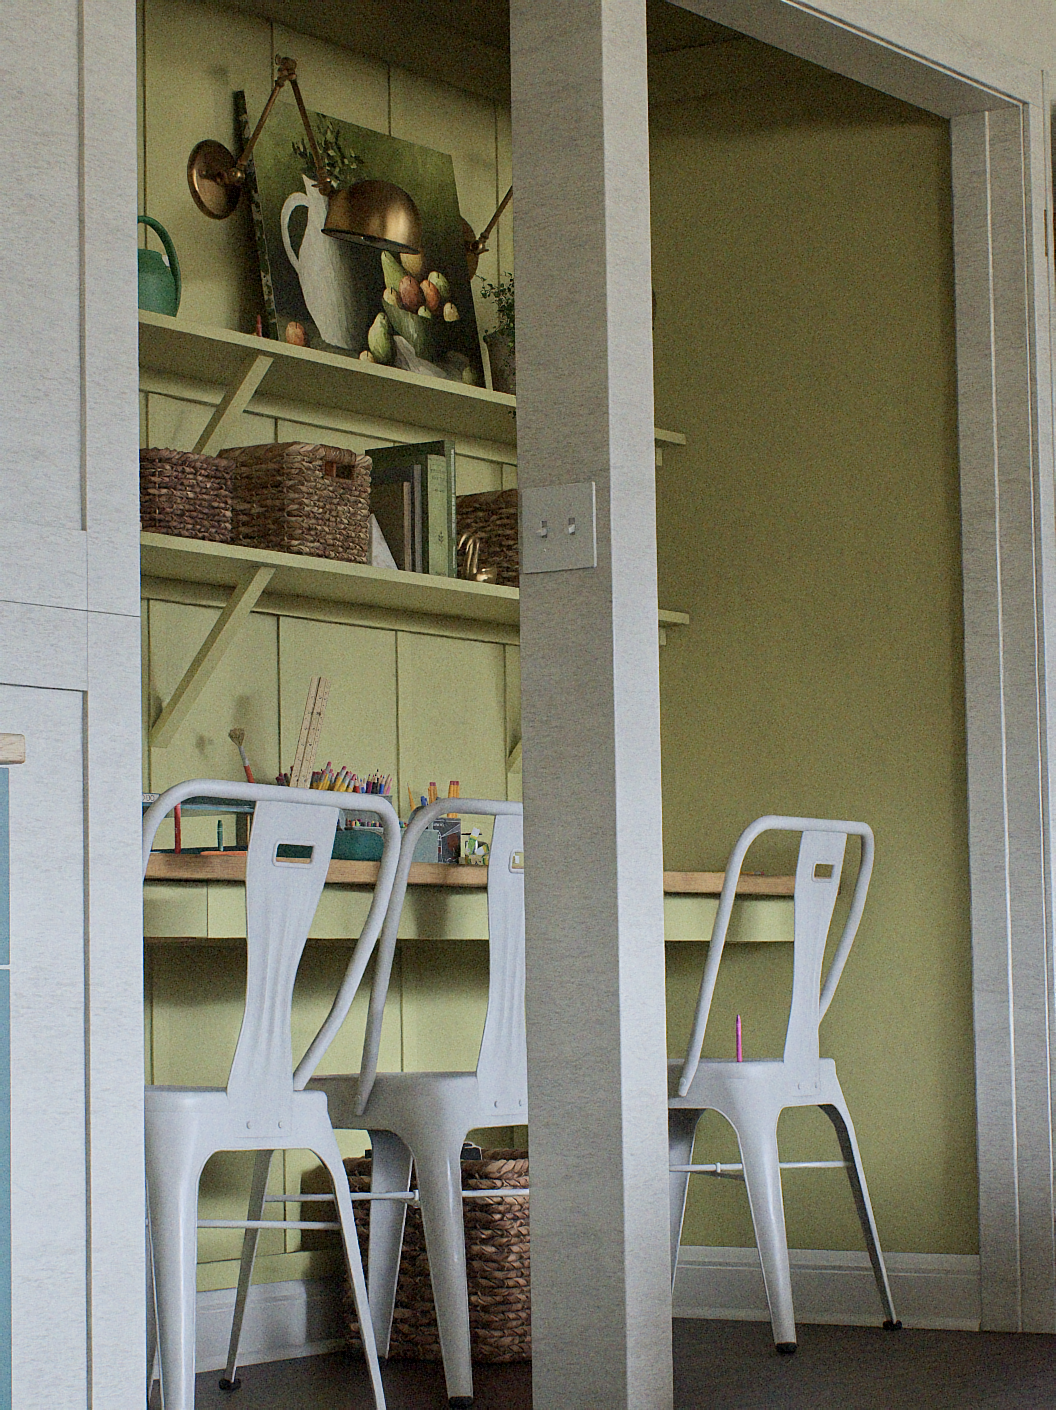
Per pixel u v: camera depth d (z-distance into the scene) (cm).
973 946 583.7
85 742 370.3
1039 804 579.5
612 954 469.4
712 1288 610.2
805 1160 602.8
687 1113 603.4
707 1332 584.2
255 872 448.0
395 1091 497.4
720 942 556.3
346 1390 507.2
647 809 476.5
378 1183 537.9
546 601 478.8
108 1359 366.8
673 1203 604.4
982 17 579.0
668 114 631.1
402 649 593.0
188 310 552.3
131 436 378.6
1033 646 581.8
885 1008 595.7
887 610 599.9
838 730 603.9
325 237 573.2
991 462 587.0
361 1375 526.9
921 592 596.3
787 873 608.0
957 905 589.0
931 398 597.4
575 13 481.7
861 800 600.6
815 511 609.0
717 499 620.5
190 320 552.6
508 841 503.1
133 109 382.2
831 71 610.7
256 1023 450.5
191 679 533.9
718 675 618.3
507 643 617.7
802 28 539.1
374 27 594.8
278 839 449.9
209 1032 546.1
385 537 569.5
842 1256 596.8
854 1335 575.1
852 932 595.5
